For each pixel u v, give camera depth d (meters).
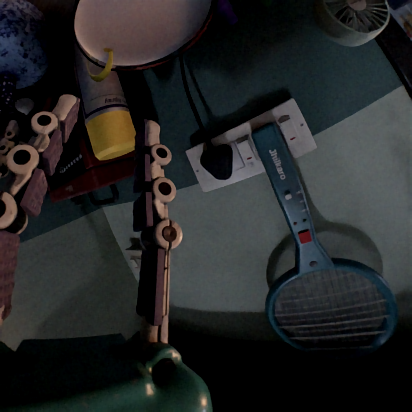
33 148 0.060
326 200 0.194
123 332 0.253
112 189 0.254
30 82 0.161
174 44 0.152
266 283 0.222
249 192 0.259
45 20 0.161
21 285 0.182
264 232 0.239
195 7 0.115
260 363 0.156
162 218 0.073
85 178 0.199
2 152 0.145
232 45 0.280
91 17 0.088
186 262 0.309
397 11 0.748
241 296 0.241
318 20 0.154
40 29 0.141
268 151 0.195
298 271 0.157
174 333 0.294
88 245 0.348
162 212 0.075
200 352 0.220
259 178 0.252
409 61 0.126
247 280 0.241
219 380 0.148
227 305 0.252
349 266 0.125
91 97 0.161
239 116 0.274
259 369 0.146
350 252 0.160
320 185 0.202
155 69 0.360
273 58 0.246
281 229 0.225
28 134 0.360
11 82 0.123
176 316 0.314
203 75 0.307
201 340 0.253
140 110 0.377
